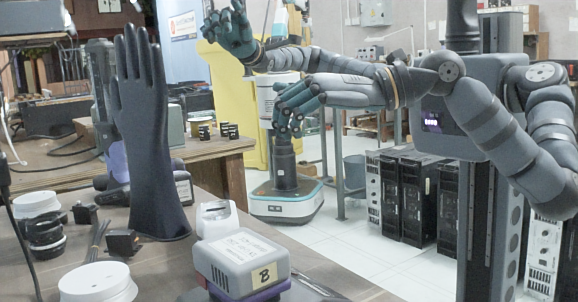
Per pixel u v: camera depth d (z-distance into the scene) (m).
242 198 1.485
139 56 0.687
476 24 0.905
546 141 0.668
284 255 0.414
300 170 3.517
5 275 0.631
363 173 3.198
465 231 1.140
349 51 6.009
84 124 1.513
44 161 1.329
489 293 1.113
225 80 4.242
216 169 1.465
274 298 0.431
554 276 1.757
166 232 0.727
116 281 0.538
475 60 0.858
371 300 0.517
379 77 0.574
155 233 0.735
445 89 0.573
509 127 0.570
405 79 0.562
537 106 0.744
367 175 2.677
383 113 5.056
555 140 0.662
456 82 0.566
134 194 0.759
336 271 0.591
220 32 0.809
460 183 1.125
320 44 6.500
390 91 0.566
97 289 0.520
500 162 0.592
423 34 4.950
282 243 0.689
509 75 0.824
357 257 2.367
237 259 0.402
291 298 0.439
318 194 2.953
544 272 1.786
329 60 1.176
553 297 1.774
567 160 0.628
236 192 1.468
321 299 0.435
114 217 0.859
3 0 3.932
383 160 2.435
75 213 0.831
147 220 0.745
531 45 3.873
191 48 10.578
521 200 1.080
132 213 0.770
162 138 0.714
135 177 0.749
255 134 4.188
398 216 2.477
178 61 11.457
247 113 4.193
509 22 0.951
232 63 4.138
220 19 0.844
